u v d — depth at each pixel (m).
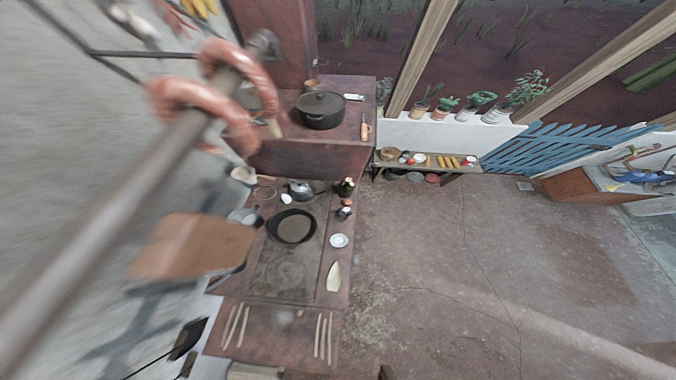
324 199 1.064
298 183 0.977
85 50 0.353
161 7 0.479
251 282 0.833
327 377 1.201
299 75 0.864
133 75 0.440
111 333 0.475
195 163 0.664
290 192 1.001
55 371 0.382
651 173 1.449
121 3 0.364
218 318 0.933
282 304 0.792
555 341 1.280
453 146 1.600
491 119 1.292
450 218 1.793
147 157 0.159
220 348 0.869
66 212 0.364
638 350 1.247
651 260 1.555
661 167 1.601
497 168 1.942
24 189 0.312
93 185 0.398
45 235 0.342
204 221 0.222
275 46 0.310
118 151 0.433
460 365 1.221
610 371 1.194
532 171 1.932
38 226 0.332
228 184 0.879
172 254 0.184
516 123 1.306
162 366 0.652
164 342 0.645
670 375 1.179
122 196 0.140
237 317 0.927
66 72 0.338
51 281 0.110
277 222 0.955
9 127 0.289
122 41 0.411
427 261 1.581
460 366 1.219
